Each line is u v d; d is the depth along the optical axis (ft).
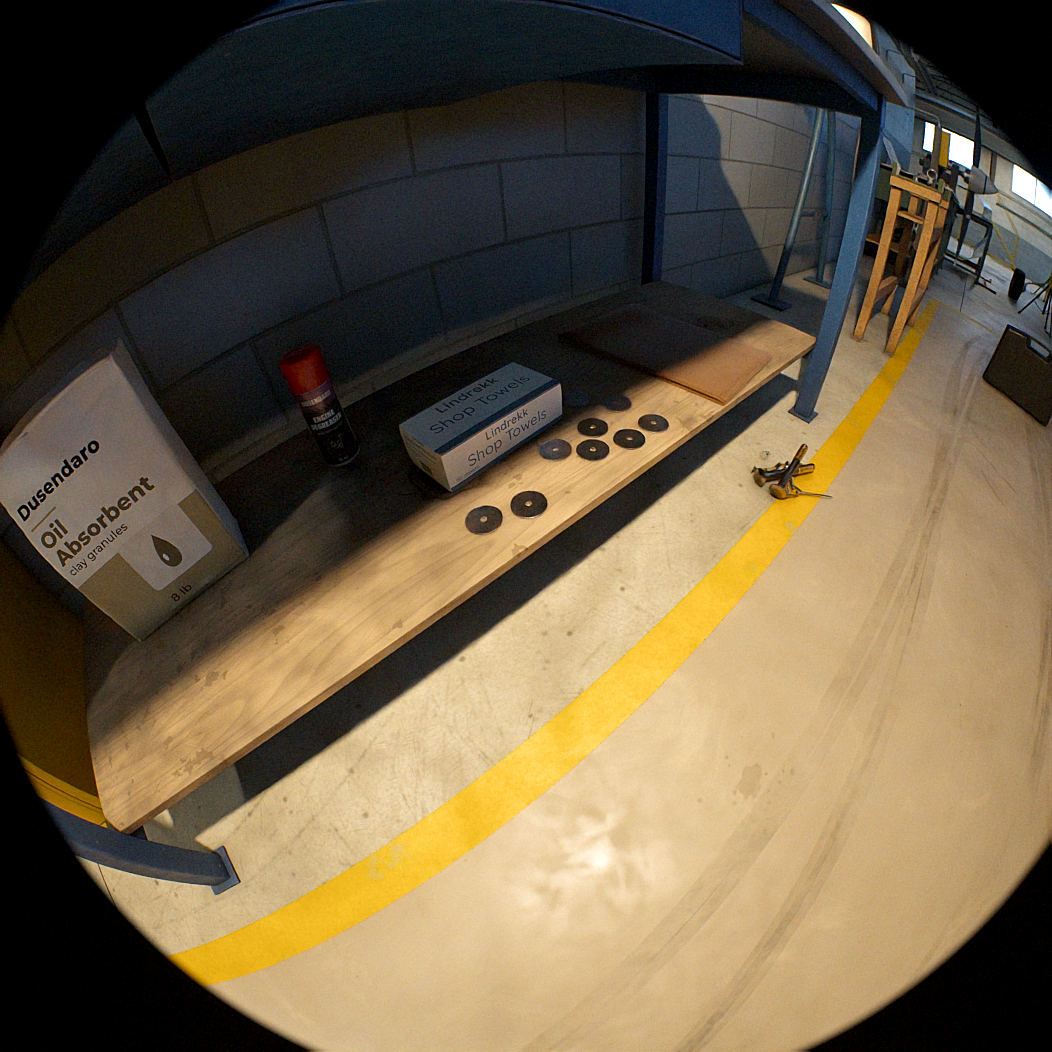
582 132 2.618
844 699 1.844
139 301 1.438
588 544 2.632
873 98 1.310
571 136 2.593
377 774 1.745
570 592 2.412
